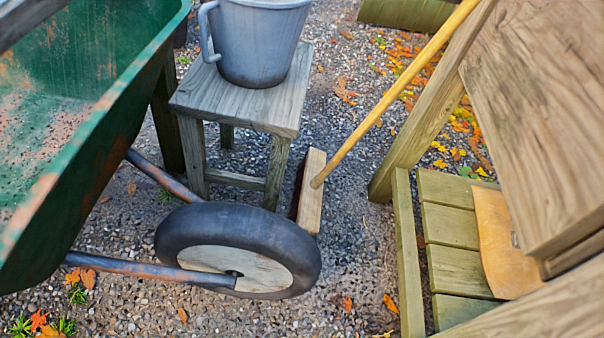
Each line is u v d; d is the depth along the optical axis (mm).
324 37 1752
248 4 493
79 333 677
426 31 2006
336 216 1025
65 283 734
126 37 571
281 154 688
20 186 495
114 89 351
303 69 745
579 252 320
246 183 806
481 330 405
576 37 327
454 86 702
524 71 417
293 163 1133
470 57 577
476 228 811
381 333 820
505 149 433
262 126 616
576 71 323
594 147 287
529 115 395
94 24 558
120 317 718
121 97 396
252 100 641
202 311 772
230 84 660
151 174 638
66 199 350
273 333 774
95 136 362
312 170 970
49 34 567
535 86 391
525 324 334
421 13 1899
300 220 847
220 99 625
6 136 549
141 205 915
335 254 938
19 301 681
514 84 436
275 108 639
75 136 300
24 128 569
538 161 365
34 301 691
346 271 911
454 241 772
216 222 536
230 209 553
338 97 1431
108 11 545
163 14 543
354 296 869
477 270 731
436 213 817
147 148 1049
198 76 658
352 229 1007
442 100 735
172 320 744
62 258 427
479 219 764
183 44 1450
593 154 287
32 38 570
